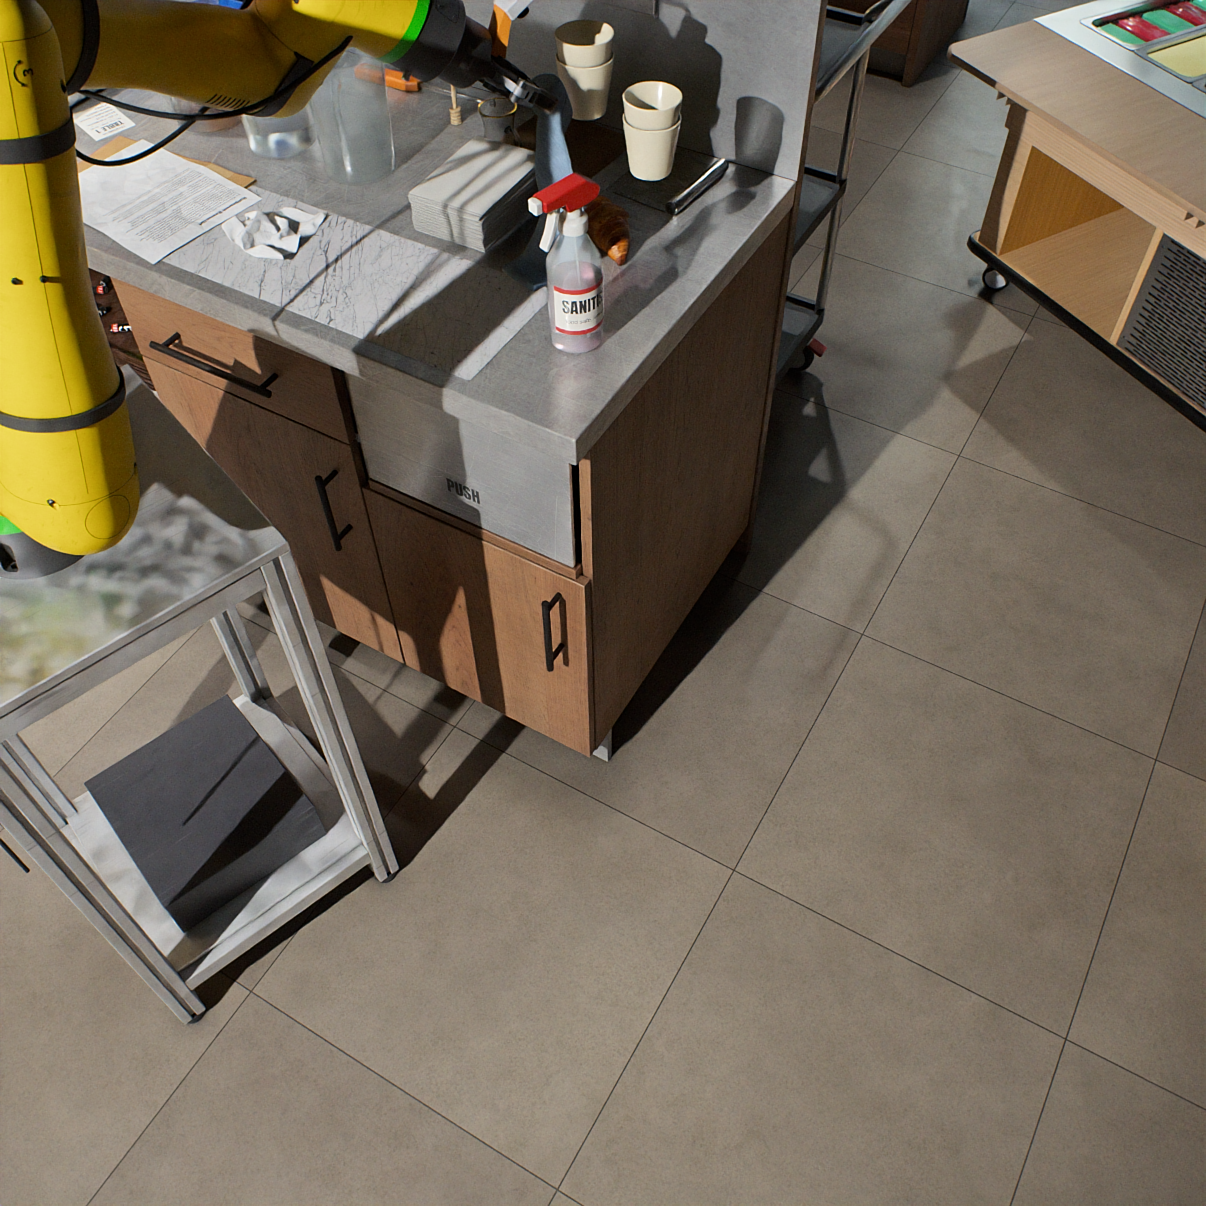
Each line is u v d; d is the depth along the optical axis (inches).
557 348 59.49
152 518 52.60
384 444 65.86
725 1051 71.50
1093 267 113.81
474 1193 66.51
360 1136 68.53
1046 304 111.01
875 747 85.20
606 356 59.05
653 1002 73.49
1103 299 110.55
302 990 74.16
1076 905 77.22
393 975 74.75
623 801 82.61
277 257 63.96
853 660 90.17
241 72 46.27
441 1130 68.72
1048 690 88.19
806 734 85.97
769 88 65.77
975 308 117.79
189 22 44.15
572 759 84.83
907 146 137.59
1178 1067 70.41
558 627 69.93
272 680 89.52
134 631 48.70
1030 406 108.40
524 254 63.46
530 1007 73.37
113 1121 69.09
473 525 67.07
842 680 88.99
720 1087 70.14
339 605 84.11
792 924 76.67
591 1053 71.52
